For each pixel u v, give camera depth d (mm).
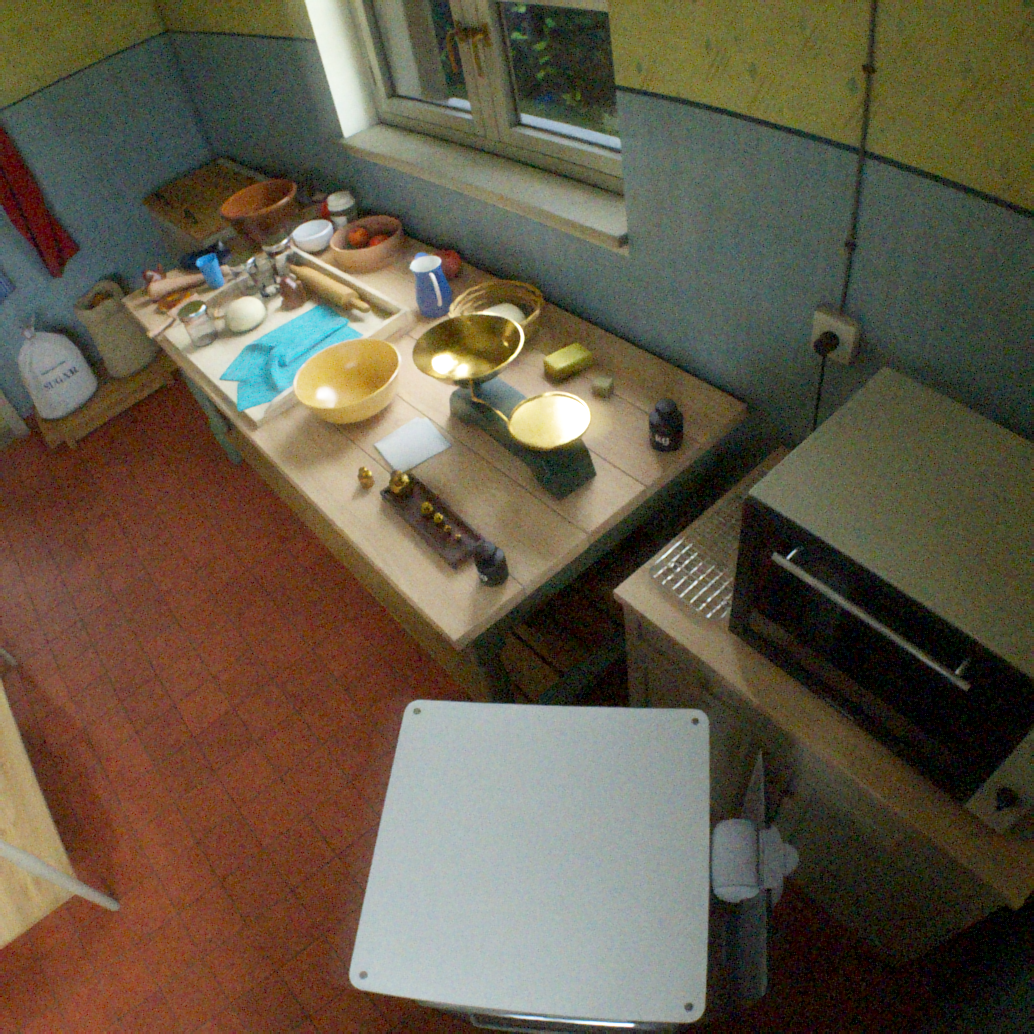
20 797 1879
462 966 891
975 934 1476
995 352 1054
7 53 2469
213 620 2459
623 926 895
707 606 1345
